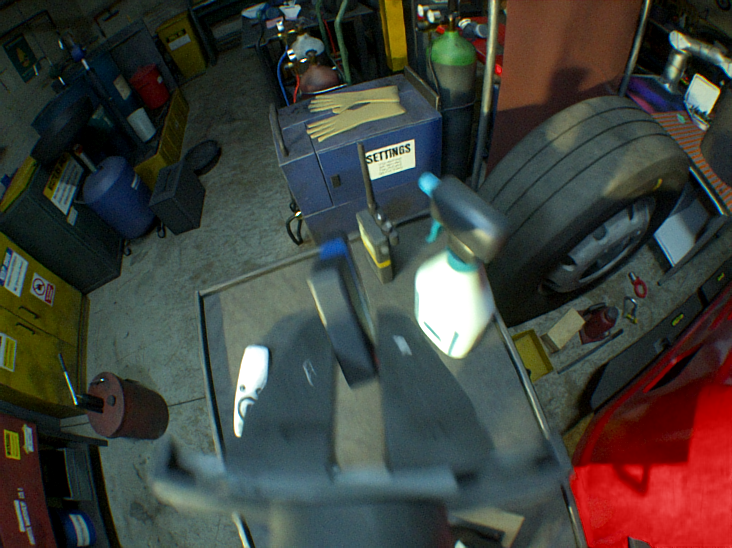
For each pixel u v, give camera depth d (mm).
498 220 219
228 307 531
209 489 83
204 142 2315
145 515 1163
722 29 1508
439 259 316
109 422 1067
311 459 90
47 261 1496
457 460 88
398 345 140
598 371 1239
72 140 1169
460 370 432
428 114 1083
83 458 1150
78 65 1877
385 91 1173
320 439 97
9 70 1143
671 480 315
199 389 1492
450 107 1164
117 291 1886
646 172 571
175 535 1111
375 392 436
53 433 990
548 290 1187
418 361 132
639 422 540
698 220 1235
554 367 1298
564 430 1155
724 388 287
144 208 1836
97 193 1498
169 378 1539
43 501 682
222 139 2451
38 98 1667
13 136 1392
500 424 387
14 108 1343
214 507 88
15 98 1328
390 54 1636
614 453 571
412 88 1180
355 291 159
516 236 803
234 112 2641
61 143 1092
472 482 100
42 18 1370
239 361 483
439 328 388
